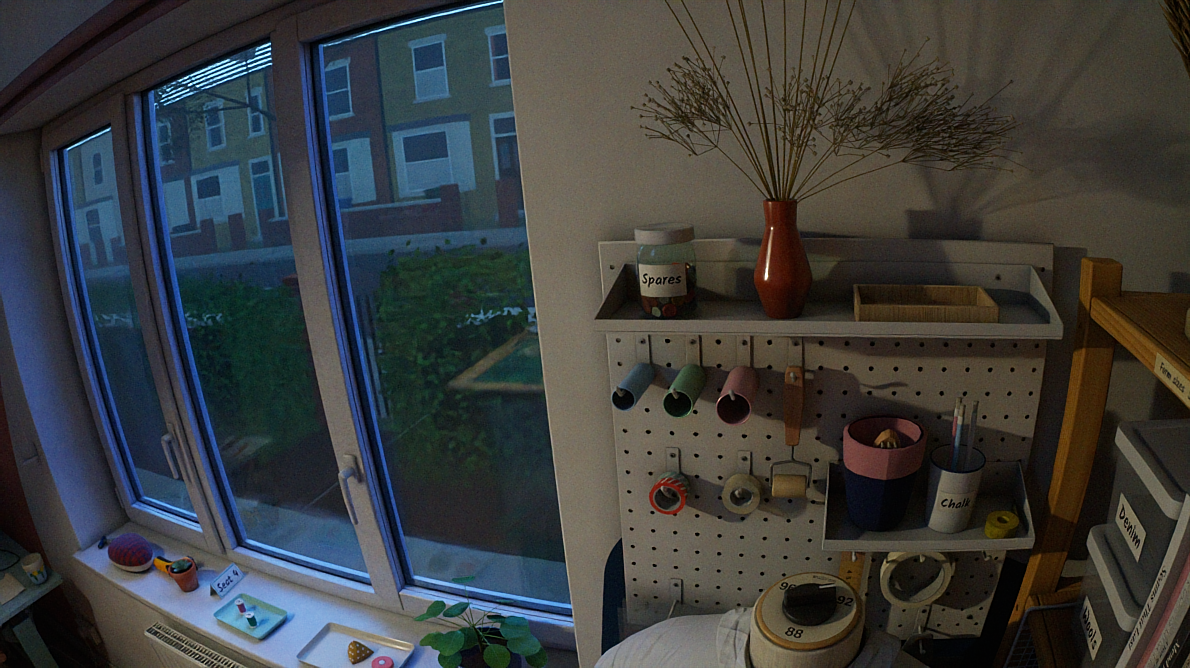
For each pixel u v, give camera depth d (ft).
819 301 2.346
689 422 2.686
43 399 5.546
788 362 2.465
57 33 3.624
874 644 1.694
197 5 3.247
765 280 2.140
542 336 2.892
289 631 4.844
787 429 2.435
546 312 2.851
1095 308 1.699
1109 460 2.112
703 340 2.565
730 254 2.430
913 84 1.659
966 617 2.473
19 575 5.736
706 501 2.765
